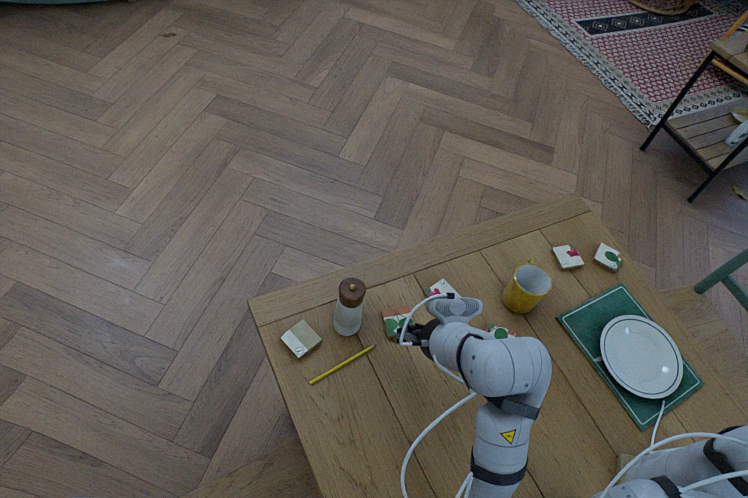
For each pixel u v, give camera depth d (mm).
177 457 1516
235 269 1915
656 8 3541
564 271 1172
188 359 1696
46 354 1632
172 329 1748
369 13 3032
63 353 1643
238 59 2625
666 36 3403
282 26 2843
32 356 1621
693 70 3193
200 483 1483
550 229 1239
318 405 924
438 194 2268
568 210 1284
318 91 2559
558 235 1232
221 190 2120
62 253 1853
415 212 2191
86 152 2144
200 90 2453
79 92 2349
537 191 2360
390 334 1007
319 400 929
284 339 972
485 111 2642
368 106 2544
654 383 1019
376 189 2237
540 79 2875
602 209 2350
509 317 1082
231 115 2381
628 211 2367
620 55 3155
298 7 2976
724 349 1457
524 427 608
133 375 1638
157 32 2683
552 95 2803
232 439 1570
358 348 997
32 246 1852
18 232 1877
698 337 1469
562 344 1062
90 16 2697
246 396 1652
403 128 2485
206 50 2638
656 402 1006
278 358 964
